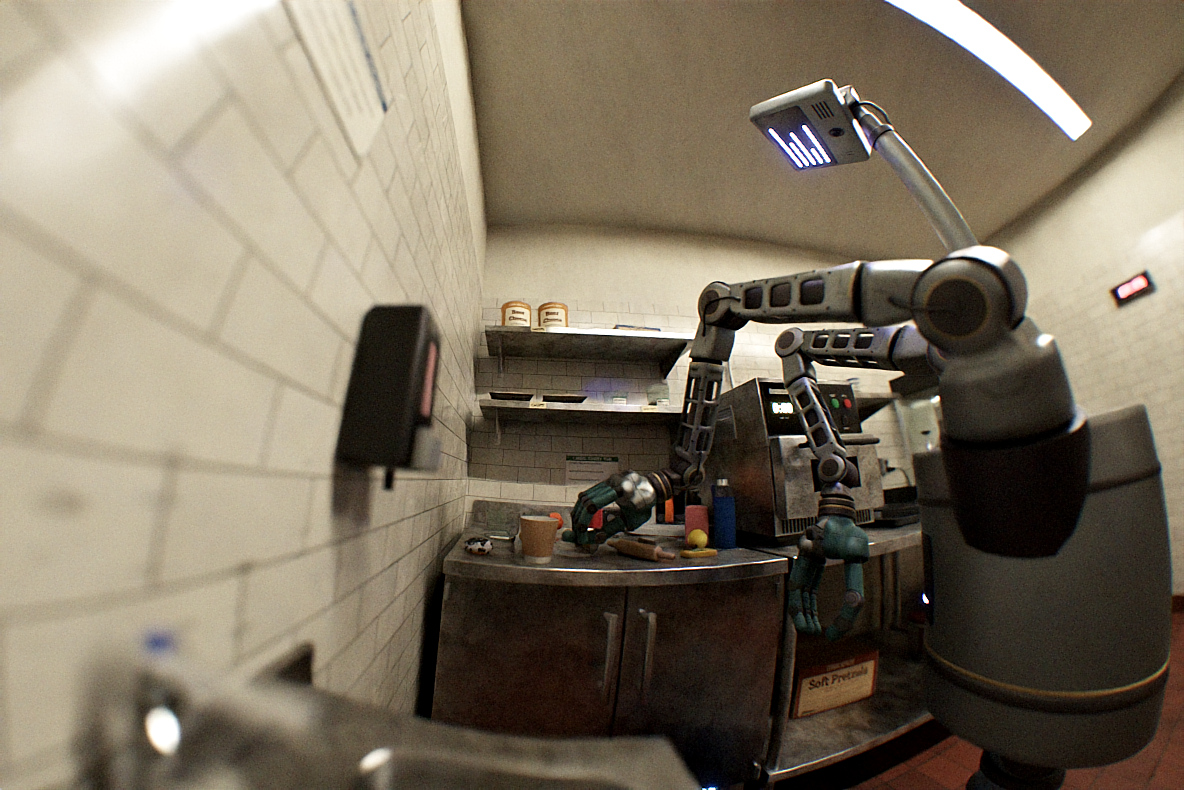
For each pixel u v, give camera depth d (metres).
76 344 0.090
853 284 0.306
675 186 1.459
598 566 0.654
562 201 1.722
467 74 1.007
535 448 1.432
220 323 0.175
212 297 0.167
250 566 0.191
